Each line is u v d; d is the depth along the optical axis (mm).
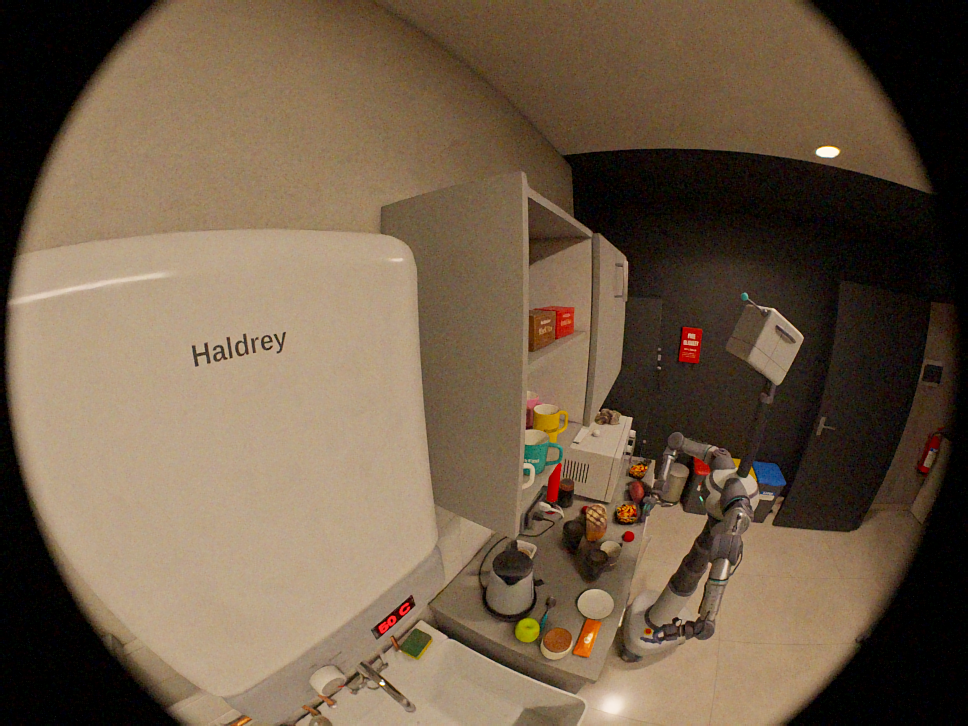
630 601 1357
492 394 466
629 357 1594
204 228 268
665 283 2193
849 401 1116
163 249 90
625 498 1257
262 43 226
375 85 436
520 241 392
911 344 681
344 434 203
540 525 1148
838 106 283
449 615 724
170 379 99
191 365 109
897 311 756
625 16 369
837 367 1178
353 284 197
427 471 295
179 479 99
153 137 162
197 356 112
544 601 769
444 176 662
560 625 667
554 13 407
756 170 963
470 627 680
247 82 241
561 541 1002
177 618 73
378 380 227
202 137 223
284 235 156
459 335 479
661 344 2309
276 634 133
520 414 446
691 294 2086
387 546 244
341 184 443
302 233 168
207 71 182
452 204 438
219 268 118
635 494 1195
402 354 246
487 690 629
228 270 123
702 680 668
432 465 582
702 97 601
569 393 954
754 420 739
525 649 594
